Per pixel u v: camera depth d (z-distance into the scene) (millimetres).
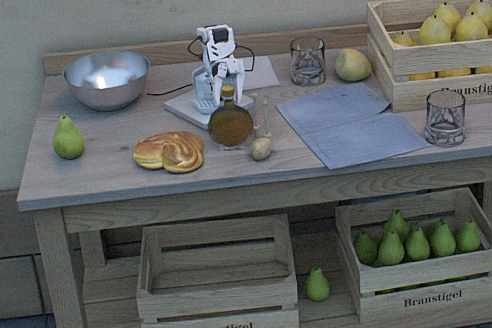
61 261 1968
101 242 2555
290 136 2073
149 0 2371
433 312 2400
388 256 2372
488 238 2481
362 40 2504
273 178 1949
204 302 2245
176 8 2395
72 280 1995
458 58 2135
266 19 2461
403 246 2398
